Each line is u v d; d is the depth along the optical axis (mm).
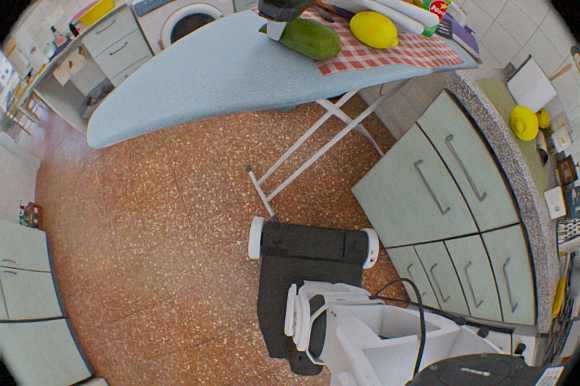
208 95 245
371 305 308
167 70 263
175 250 995
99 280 892
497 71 310
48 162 1095
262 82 254
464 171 334
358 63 277
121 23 566
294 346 617
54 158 1110
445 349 144
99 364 687
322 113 1268
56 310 628
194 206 1066
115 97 248
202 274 972
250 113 1245
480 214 356
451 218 463
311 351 315
